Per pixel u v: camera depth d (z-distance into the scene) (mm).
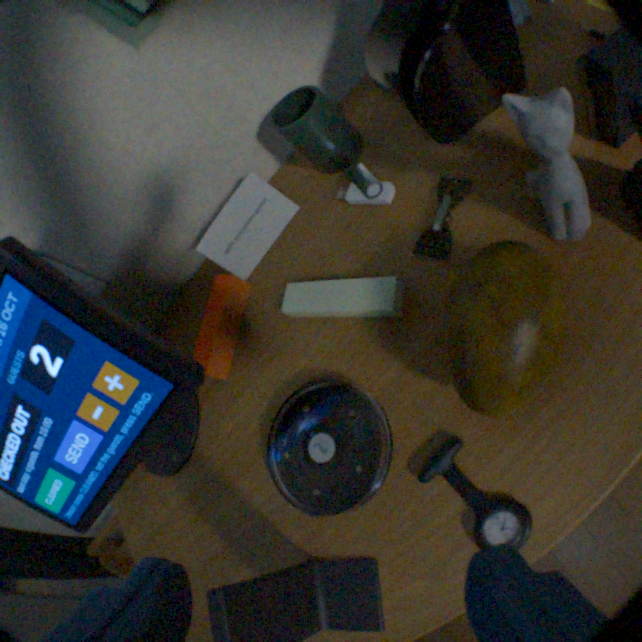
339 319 315
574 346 199
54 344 240
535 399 206
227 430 350
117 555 684
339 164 354
